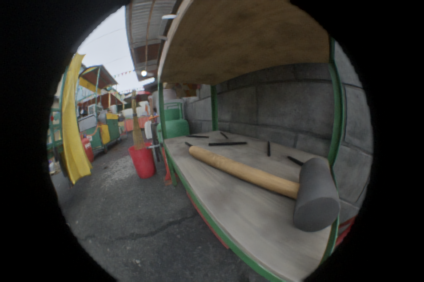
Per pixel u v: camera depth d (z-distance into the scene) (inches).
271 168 7.11
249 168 5.64
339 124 4.20
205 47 7.07
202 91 31.50
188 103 44.57
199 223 14.09
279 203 3.75
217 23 3.53
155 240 9.47
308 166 3.50
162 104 18.43
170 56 7.87
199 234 11.87
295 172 5.89
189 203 18.88
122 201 15.83
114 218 10.35
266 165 7.67
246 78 16.20
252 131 18.58
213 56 9.05
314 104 7.47
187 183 6.81
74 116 8.97
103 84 50.10
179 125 28.96
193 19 2.96
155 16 16.17
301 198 2.31
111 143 86.39
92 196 12.32
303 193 2.41
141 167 25.43
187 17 2.66
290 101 10.69
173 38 4.89
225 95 22.74
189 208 17.53
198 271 5.44
